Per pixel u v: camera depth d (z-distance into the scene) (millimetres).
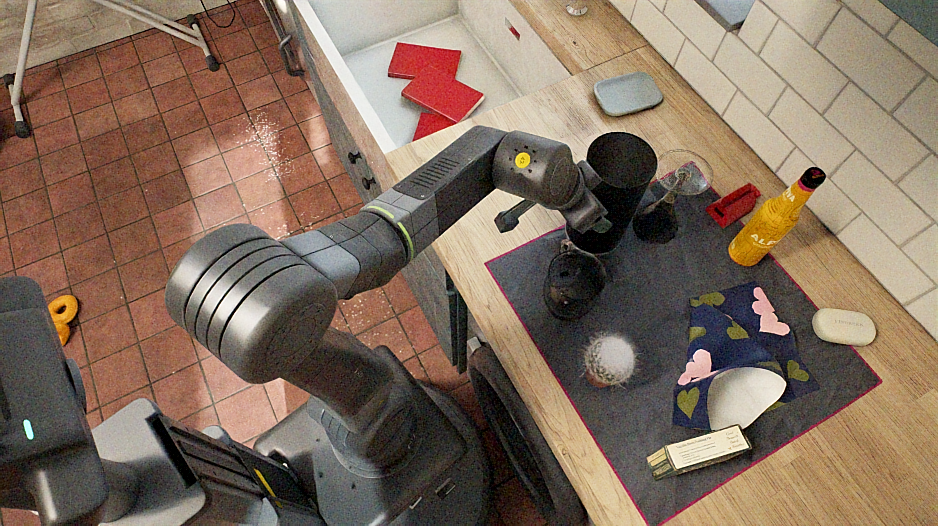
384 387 739
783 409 852
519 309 923
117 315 1891
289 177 2152
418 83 1442
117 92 2342
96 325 1874
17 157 2186
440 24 1587
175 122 2272
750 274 956
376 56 1529
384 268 549
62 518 315
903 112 796
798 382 864
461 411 1506
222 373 1803
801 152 980
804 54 894
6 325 354
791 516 786
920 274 878
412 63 1497
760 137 1044
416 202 589
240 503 636
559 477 1072
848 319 886
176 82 2370
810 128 941
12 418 323
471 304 932
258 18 2549
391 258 551
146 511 524
